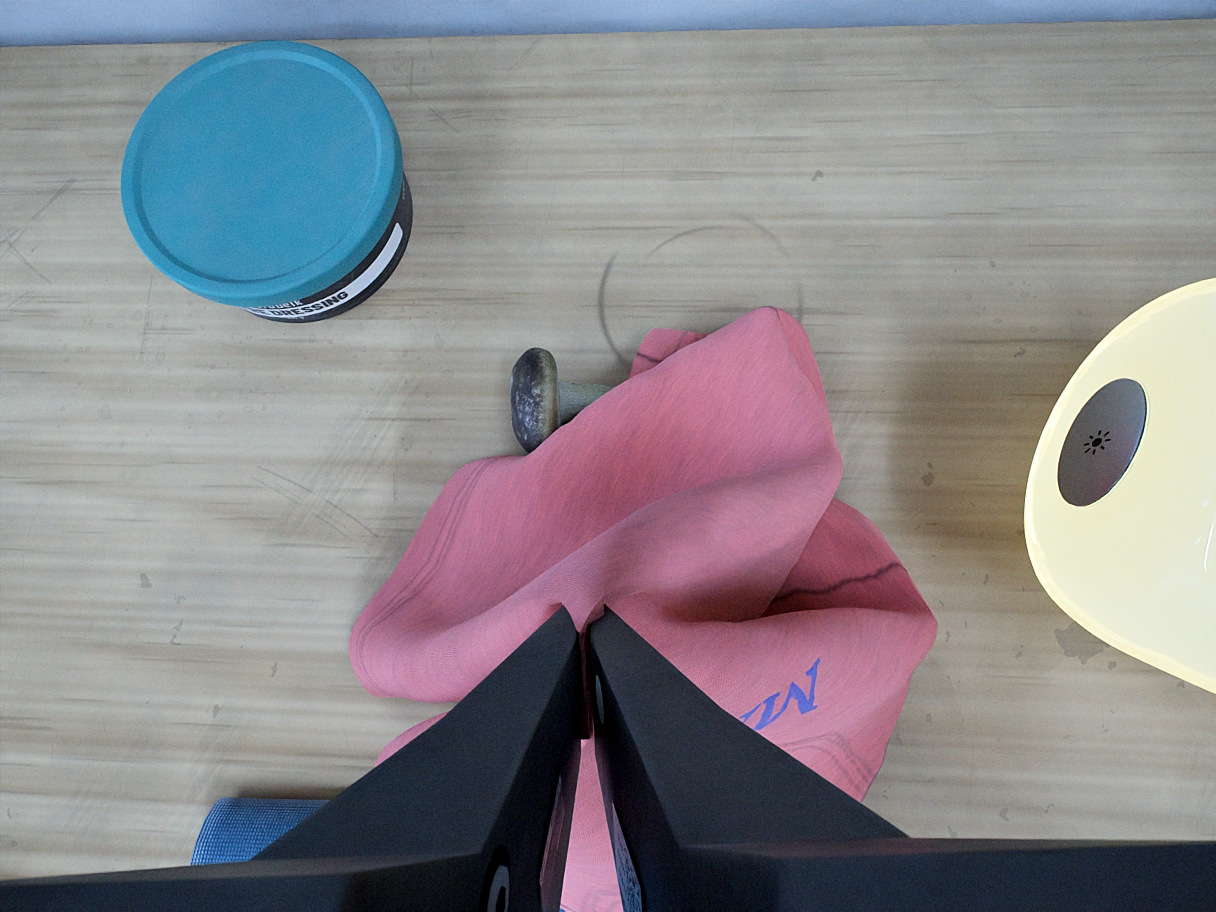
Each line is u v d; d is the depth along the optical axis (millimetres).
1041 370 257
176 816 249
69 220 295
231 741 252
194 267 244
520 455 264
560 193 282
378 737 249
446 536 250
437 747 64
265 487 268
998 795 233
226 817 234
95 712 257
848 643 169
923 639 197
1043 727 236
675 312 270
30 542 271
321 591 260
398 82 296
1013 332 260
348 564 261
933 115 278
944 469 253
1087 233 265
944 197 271
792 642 150
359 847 51
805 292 268
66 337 285
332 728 251
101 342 284
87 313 286
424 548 255
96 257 291
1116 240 264
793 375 227
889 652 185
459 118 291
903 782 236
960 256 267
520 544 230
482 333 274
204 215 247
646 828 62
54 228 295
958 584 246
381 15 307
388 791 57
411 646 193
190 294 285
